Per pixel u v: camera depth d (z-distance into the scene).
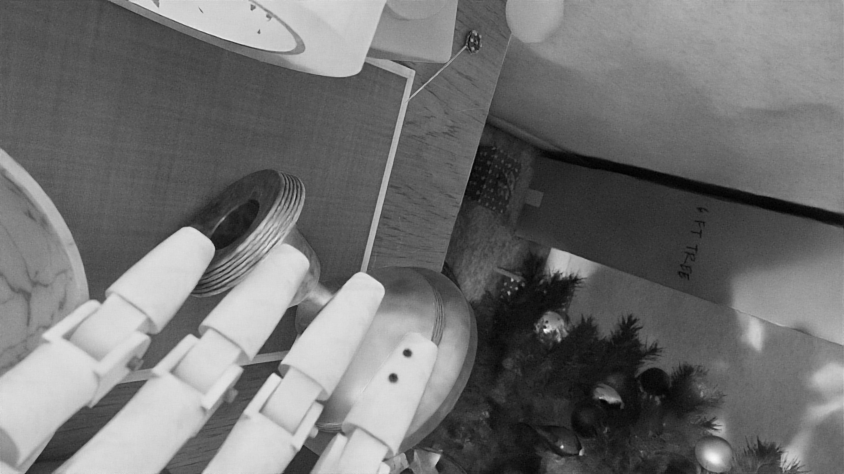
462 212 1.673
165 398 0.115
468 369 0.256
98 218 0.220
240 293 0.137
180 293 0.131
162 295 0.127
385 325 0.255
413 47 0.254
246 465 0.114
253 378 0.305
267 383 0.130
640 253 1.674
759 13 0.451
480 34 0.364
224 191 0.248
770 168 1.093
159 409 0.113
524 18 0.187
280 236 0.209
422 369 0.144
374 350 0.250
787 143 0.852
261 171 0.240
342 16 0.137
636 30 0.570
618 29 0.583
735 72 0.606
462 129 0.377
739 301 1.505
